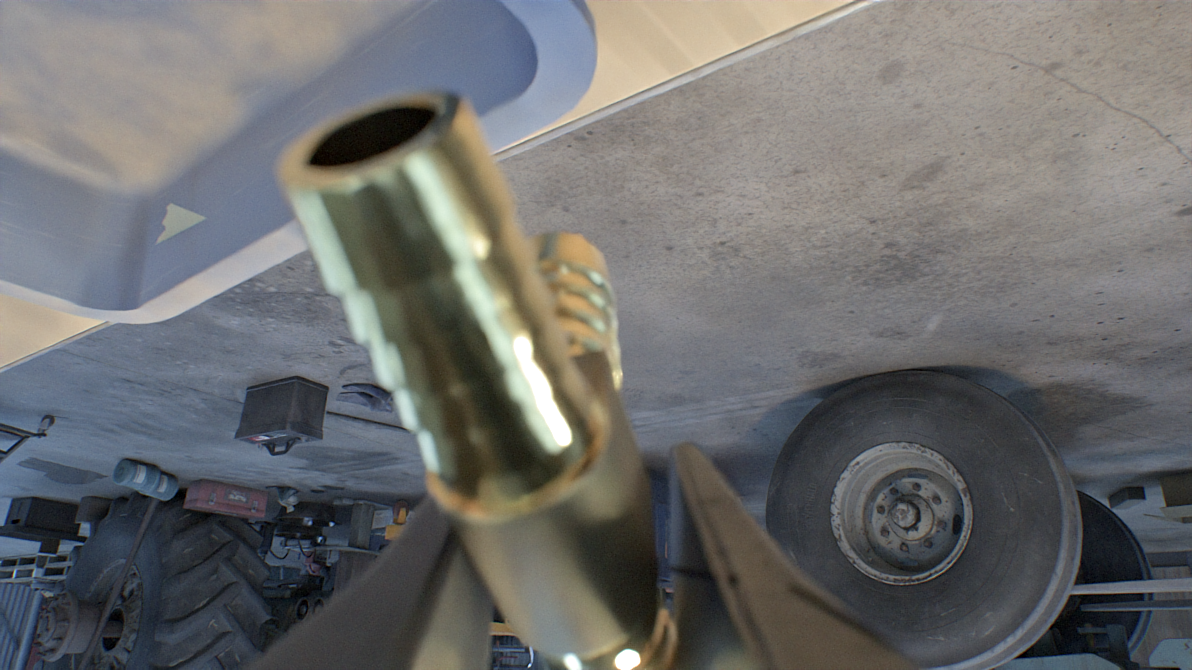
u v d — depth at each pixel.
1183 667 2.745
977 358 2.771
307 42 0.203
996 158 1.723
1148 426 3.399
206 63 0.212
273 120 0.220
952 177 1.794
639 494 0.080
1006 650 2.477
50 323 0.398
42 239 0.251
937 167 1.762
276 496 5.634
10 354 0.443
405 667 0.057
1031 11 1.345
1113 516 4.066
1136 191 1.813
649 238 2.100
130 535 5.336
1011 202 1.876
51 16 0.198
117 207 0.266
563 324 0.090
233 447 4.369
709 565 0.071
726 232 2.056
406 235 0.051
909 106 1.580
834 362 2.857
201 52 0.208
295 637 0.059
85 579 5.577
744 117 1.632
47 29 0.203
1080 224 1.952
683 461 0.091
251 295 2.527
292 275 2.384
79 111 0.233
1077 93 1.524
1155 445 3.654
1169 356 2.688
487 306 0.056
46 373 3.328
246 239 0.217
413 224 0.051
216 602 4.930
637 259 2.208
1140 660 6.213
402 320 0.055
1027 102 1.554
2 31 0.204
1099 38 1.393
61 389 3.525
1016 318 2.460
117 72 0.217
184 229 0.242
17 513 6.089
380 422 3.796
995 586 2.439
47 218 0.253
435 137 0.051
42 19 0.199
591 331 0.091
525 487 0.065
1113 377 2.887
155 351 3.031
